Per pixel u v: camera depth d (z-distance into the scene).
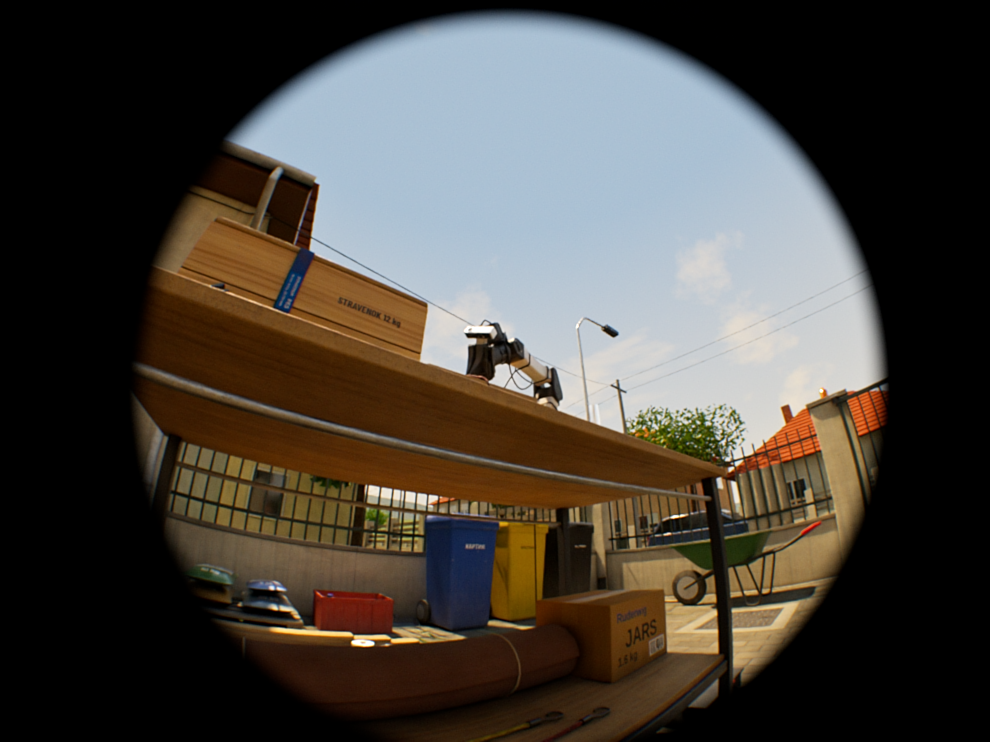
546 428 0.438
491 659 0.497
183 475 2.158
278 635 1.317
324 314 0.474
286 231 2.764
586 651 0.613
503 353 0.996
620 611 0.631
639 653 0.623
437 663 0.446
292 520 2.327
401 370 0.311
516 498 0.941
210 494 3.600
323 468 0.664
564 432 0.452
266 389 0.337
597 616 0.629
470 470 0.641
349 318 0.500
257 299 0.411
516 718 0.417
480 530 2.574
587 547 3.258
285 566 2.097
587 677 0.585
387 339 0.532
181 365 0.285
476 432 0.450
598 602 0.671
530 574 2.798
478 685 0.457
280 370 0.301
